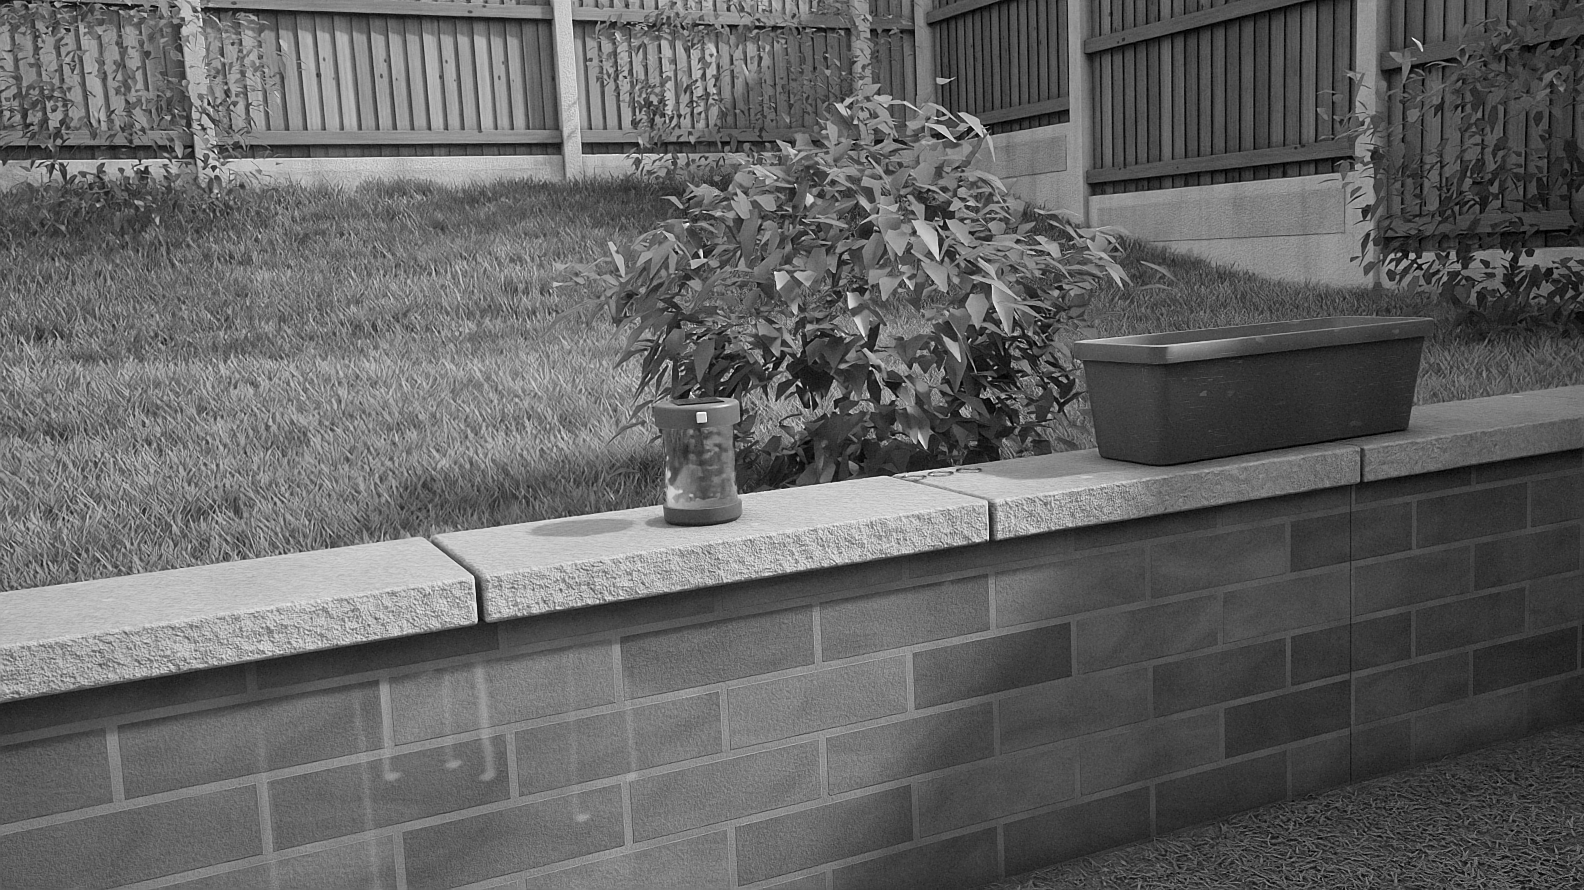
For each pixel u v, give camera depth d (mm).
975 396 2317
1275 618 1796
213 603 1247
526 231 6767
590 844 1409
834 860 1539
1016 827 1646
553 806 1388
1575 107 5157
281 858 1278
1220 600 1751
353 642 1266
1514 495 1972
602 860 1417
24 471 2783
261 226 6591
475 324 5206
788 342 2157
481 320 5076
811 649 1499
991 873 1636
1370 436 1882
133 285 5460
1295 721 1829
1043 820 1662
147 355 4578
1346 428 1858
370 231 6561
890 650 1544
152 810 1225
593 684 1393
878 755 1551
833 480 2545
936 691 1576
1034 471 1733
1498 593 1978
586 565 1356
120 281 5463
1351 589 1851
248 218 6570
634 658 1410
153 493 2581
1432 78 5666
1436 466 1868
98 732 1200
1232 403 1749
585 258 6109
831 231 2185
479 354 4494
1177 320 5263
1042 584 1627
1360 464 1818
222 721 1243
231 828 1256
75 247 5878
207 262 5820
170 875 1237
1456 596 1941
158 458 3075
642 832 1433
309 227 6437
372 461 2837
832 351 2056
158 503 2482
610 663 1399
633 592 1381
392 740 1311
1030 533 1588
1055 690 1651
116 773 1210
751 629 1465
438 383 3847
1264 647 1792
